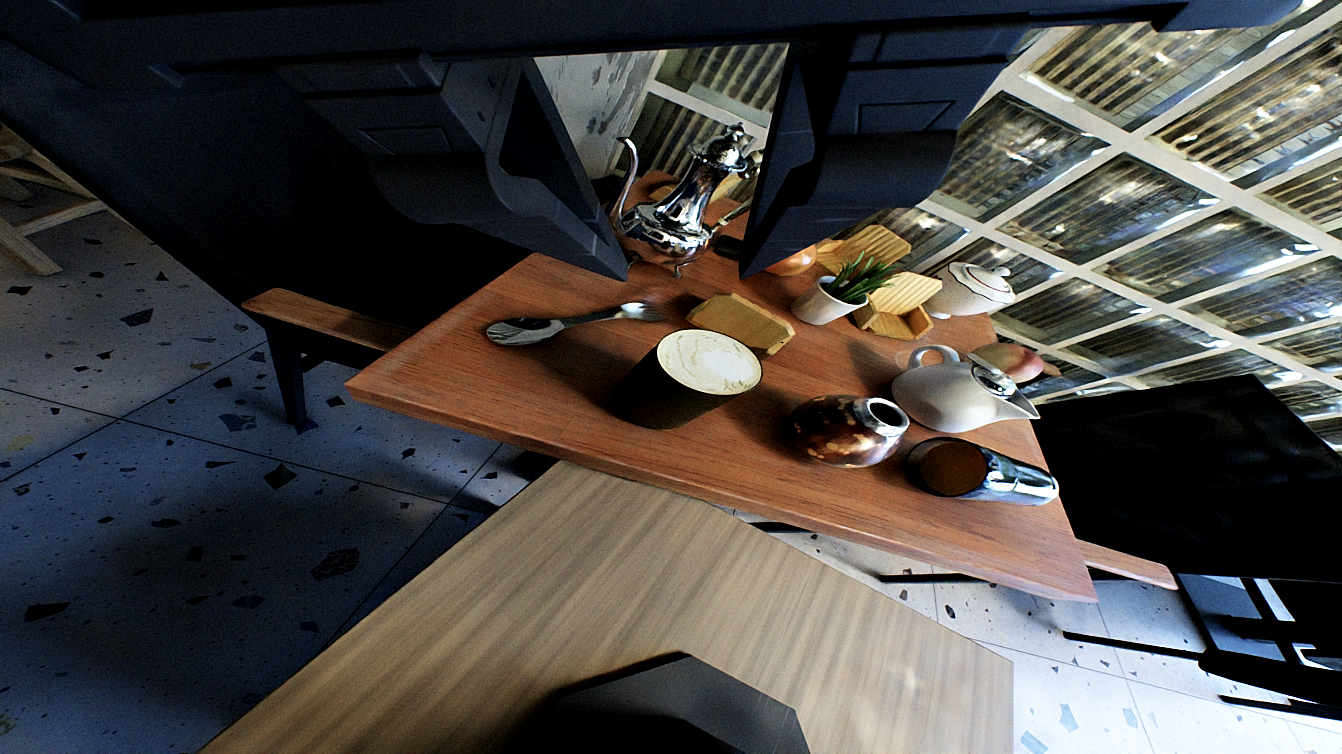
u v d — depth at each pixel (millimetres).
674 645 303
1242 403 770
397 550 798
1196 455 760
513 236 101
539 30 51
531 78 88
